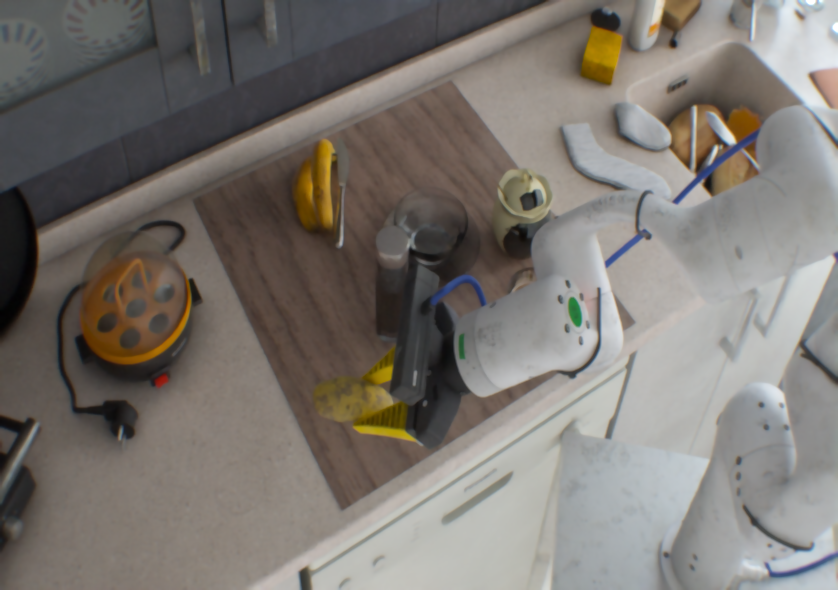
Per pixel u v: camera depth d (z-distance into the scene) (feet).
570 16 5.886
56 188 4.456
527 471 4.756
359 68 5.191
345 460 4.043
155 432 4.081
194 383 4.237
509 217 4.539
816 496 2.972
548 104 5.438
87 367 4.259
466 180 5.043
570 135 5.254
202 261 4.651
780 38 5.956
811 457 2.960
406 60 5.350
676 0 5.949
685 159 5.784
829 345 3.020
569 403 4.606
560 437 4.747
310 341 4.395
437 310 3.350
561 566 4.084
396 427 3.271
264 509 3.896
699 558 3.817
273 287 4.570
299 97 5.059
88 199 4.614
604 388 4.709
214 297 4.524
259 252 4.694
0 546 3.644
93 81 3.030
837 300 6.464
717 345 5.439
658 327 4.556
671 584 4.014
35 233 4.201
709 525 3.666
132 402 4.163
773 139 2.804
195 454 4.029
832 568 4.107
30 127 2.984
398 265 4.057
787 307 5.837
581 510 4.245
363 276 4.632
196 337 4.384
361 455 4.060
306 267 4.650
